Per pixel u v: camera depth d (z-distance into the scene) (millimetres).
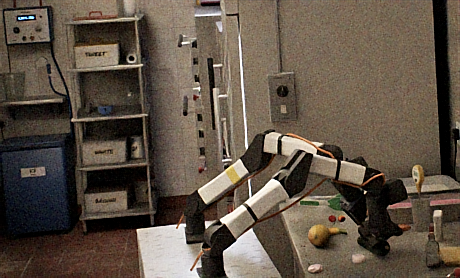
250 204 3139
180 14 8217
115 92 8231
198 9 6386
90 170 7675
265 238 4250
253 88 4183
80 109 8143
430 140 4274
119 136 8030
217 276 3112
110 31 8179
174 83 8267
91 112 7934
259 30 4162
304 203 4096
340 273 3238
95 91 8215
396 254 3399
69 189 7842
